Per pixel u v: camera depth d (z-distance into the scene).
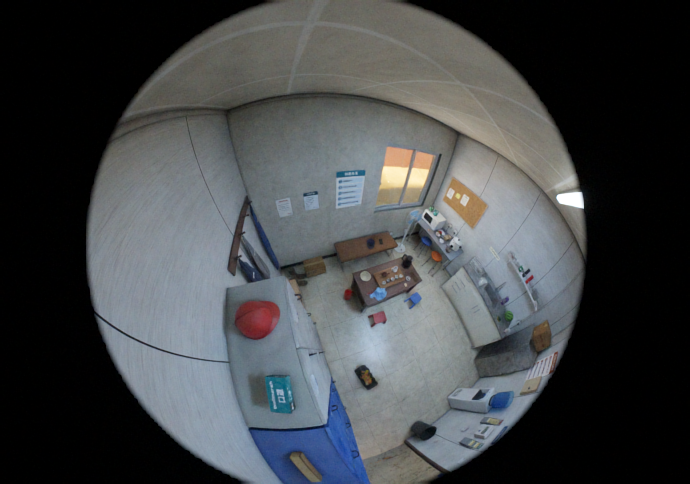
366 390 1.493
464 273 1.967
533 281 0.698
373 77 0.436
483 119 0.343
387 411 1.178
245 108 0.824
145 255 0.188
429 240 2.973
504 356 0.723
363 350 1.961
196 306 0.433
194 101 0.214
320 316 2.349
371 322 2.279
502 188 1.169
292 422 0.314
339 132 1.386
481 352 1.402
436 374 1.483
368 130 1.436
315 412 0.371
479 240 1.923
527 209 0.764
